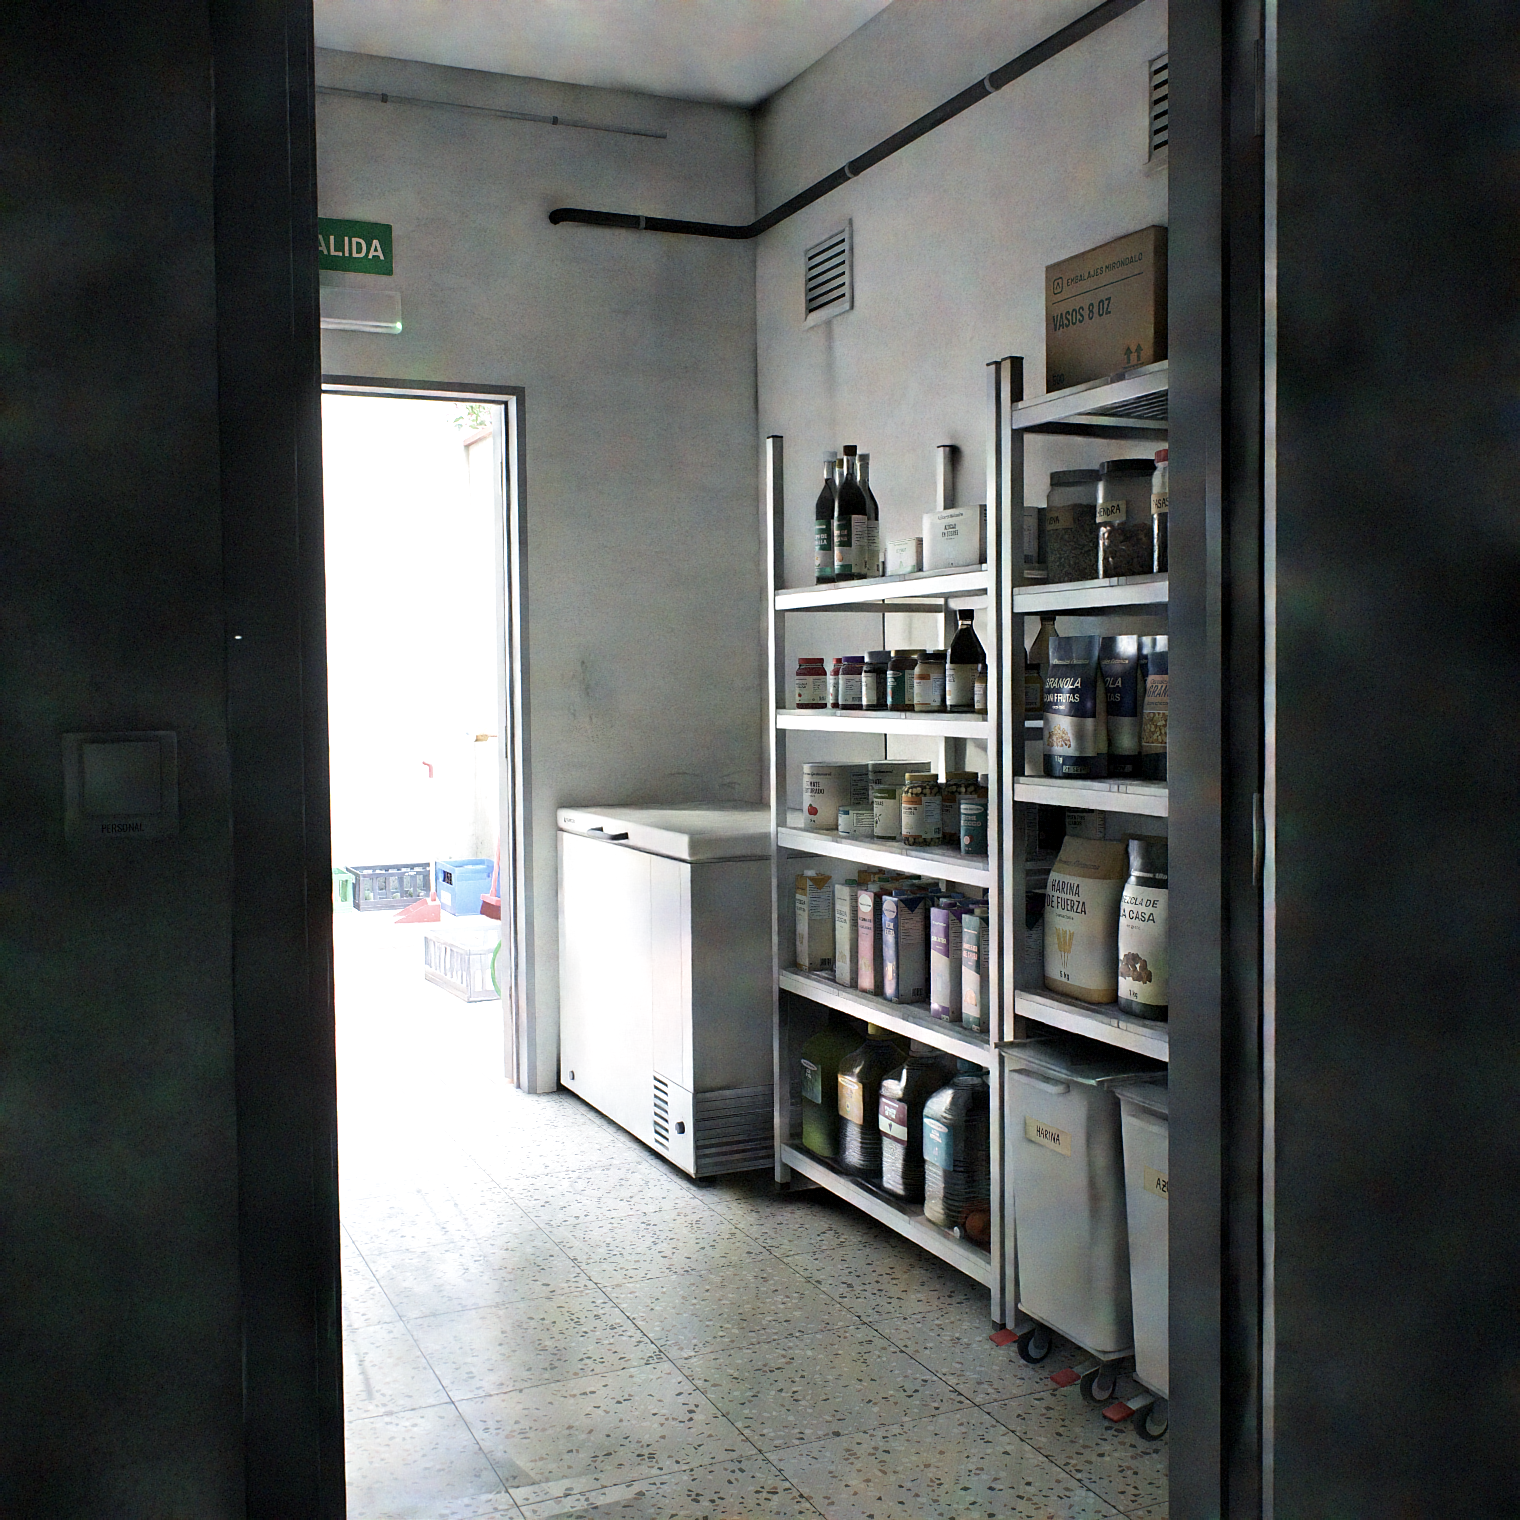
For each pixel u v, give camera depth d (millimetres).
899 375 4361
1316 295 1721
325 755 1430
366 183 4672
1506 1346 1765
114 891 1324
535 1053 4961
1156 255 2695
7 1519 1307
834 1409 2792
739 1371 2950
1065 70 3650
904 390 4339
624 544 5022
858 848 3573
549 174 4887
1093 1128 2736
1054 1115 2832
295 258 1362
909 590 3340
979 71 3967
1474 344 1720
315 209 1411
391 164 4699
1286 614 1735
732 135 5120
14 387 1281
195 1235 1358
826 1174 3755
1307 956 1750
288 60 1354
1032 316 3792
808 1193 3970
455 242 4781
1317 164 1715
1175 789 1919
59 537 1298
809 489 4867
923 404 4252
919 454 4277
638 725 5061
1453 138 1712
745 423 5171
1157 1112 2570
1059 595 2864
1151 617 3428
